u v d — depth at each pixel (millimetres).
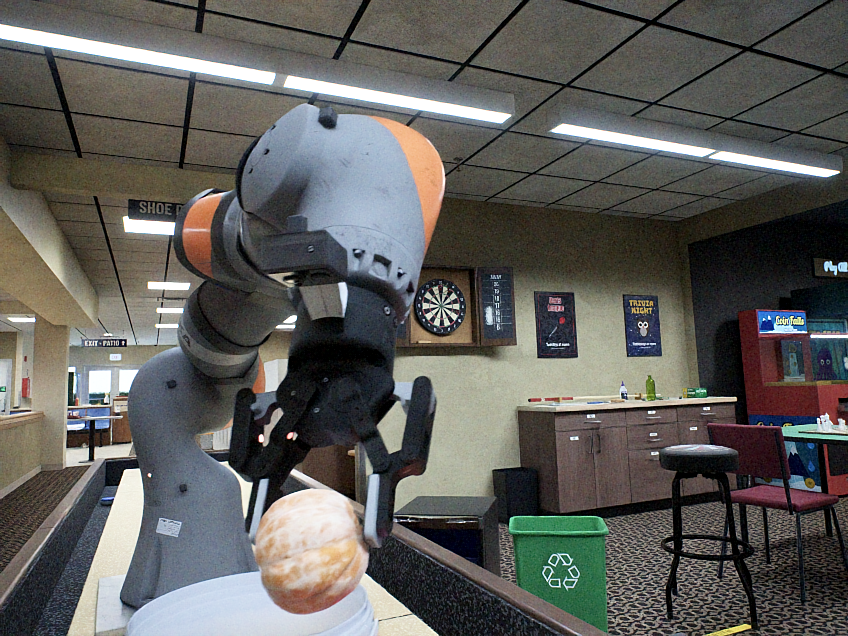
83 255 7175
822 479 4149
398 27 2673
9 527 5317
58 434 9488
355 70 2949
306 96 3276
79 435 13616
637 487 4943
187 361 1106
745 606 2923
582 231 5679
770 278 6492
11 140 3710
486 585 973
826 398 5392
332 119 469
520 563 2475
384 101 3104
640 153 4281
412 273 466
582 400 5461
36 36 2451
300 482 2158
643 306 5864
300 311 435
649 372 5818
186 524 1060
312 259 359
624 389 5272
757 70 3168
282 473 400
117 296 10223
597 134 3617
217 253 739
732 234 5708
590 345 5567
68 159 3996
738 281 6286
